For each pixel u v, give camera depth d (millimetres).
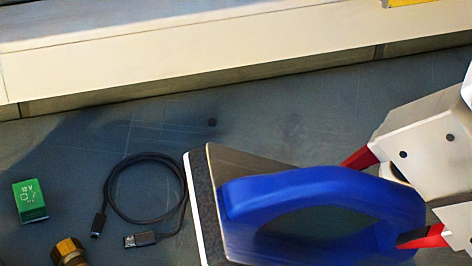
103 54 1131
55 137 1270
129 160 1251
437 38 1331
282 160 1266
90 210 1226
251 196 878
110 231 1214
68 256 1171
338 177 885
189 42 1145
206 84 1308
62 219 1220
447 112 822
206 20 1124
